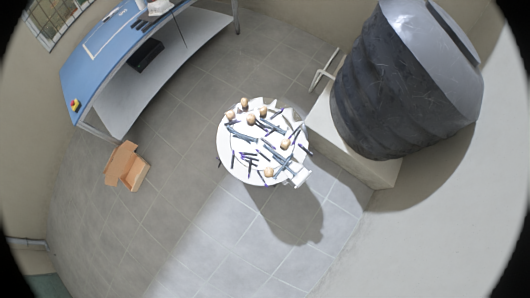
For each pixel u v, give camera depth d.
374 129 0.875
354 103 0.923
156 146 1.523
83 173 1.414
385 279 0.614
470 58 0.279
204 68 1.763
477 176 0.360
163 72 1.484
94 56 0.878
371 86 0.744
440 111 0.458
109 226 1.274
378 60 0.627
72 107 0.686
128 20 0.979
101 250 1.175
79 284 0.903
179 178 1.448
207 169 1.474
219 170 1.474
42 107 0.851
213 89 1.686
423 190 0.775
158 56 1.550
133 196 1.384
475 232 0.239
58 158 1.353
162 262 1.222
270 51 1.829
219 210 1.383
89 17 0.934
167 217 1.349
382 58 0.601
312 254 1.280
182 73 1.750
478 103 0.322
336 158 1.399
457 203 0.442
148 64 1.520
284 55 1.815
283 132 0.885
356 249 1.094
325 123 1.273
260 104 0.953
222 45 1.860
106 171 1.149
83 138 1.540
